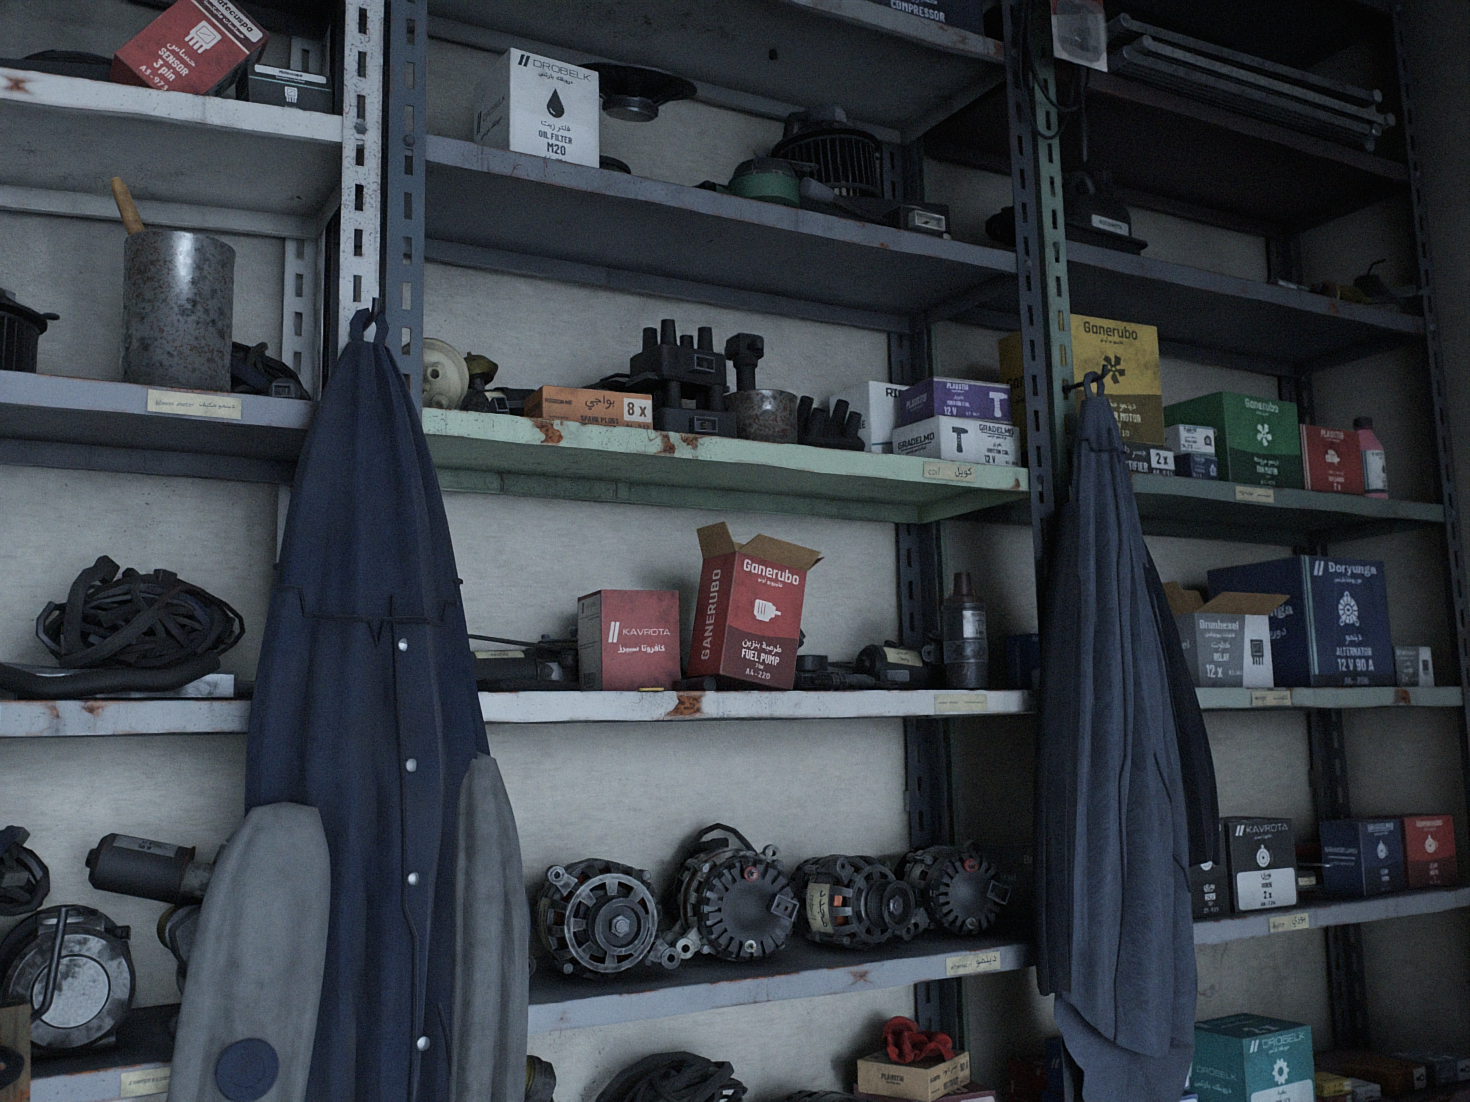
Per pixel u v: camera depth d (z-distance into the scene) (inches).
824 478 72.94
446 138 57.74
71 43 62.52
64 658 53.21
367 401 51.12
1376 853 83.41
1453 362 92.05
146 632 56.69
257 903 45.04
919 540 82.15
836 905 65.74
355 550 49.67
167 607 55.02
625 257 72.57
